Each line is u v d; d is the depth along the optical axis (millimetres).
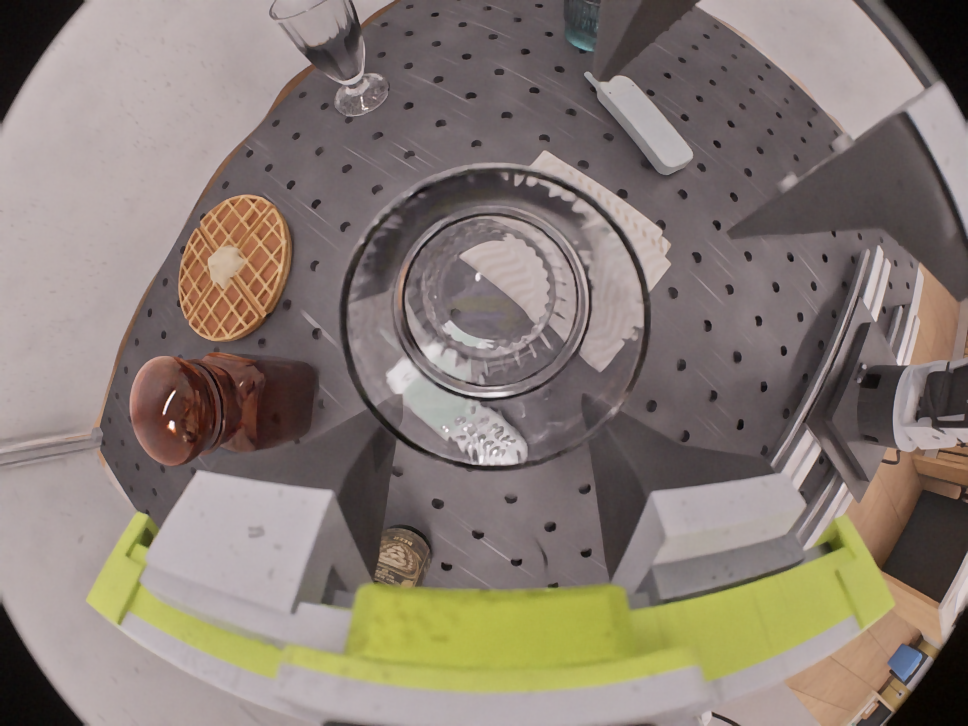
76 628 163
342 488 75
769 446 349
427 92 372
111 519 341
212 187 387
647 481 74
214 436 227
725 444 352
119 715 120
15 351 195
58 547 218
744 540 62
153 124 248
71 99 126
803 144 344
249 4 228
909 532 1050
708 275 355
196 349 385
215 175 477
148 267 370
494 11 368
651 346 358
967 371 121
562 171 359
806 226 60
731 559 61
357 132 376
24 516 188
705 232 355
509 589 363
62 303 254
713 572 60
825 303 344
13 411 207
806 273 346
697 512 63
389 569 271
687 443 355
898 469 1130
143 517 65
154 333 390
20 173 112
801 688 1134
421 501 369
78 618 177
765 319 350
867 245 338
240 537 57
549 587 366
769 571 57
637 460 82
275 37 300
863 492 293
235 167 385
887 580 861
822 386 303
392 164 373
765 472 72
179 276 370
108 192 243
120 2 92
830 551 60
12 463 200
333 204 376
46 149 130
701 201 355
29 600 121
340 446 90
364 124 375
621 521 84
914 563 882
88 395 360
